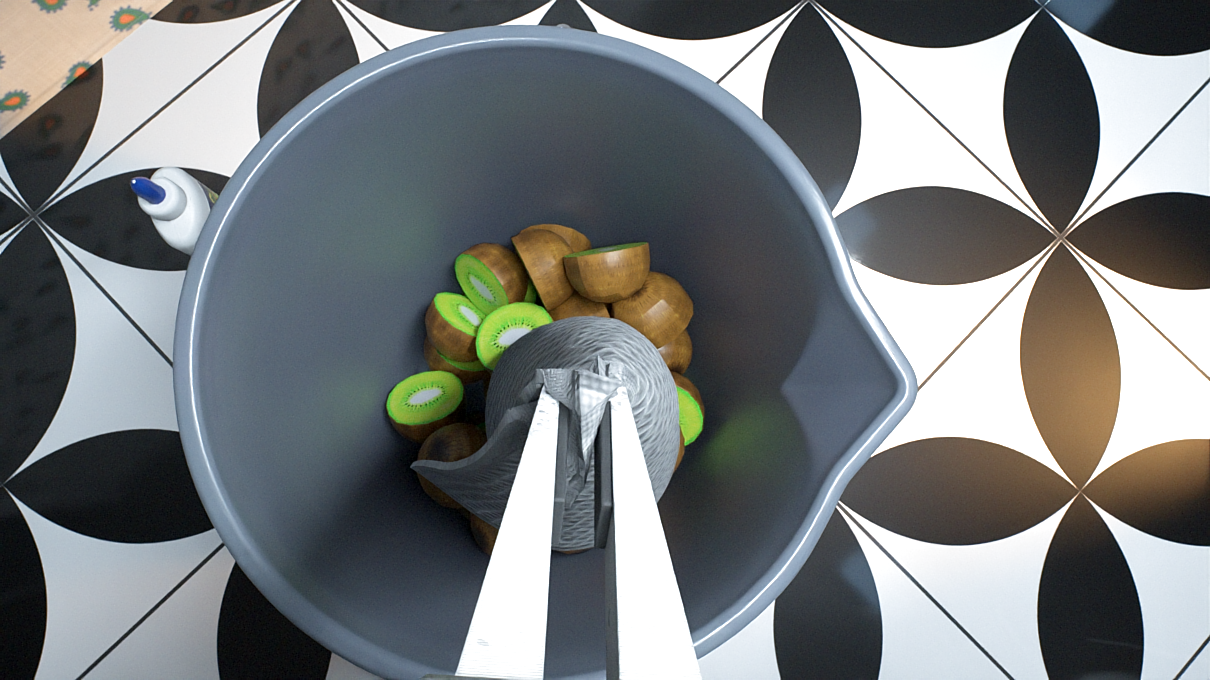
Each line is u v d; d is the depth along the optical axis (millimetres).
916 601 608
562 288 508
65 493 588
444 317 529
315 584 342
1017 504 622
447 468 276
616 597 114
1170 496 629
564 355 212
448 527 519
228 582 585
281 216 380
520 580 113
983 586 612
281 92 641
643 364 197
